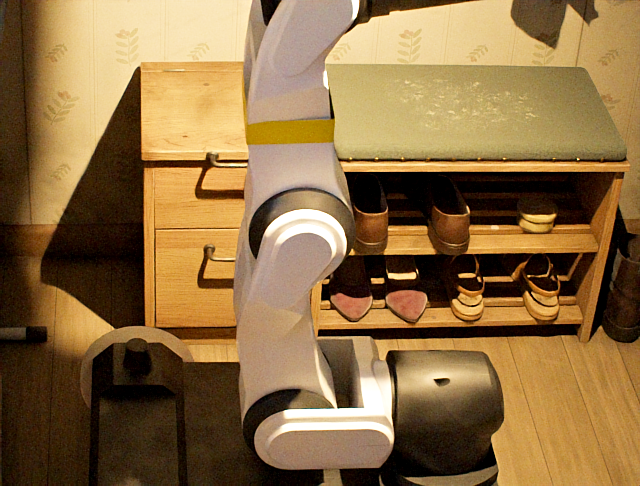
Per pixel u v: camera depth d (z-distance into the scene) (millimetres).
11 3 2636
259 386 2143
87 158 2851
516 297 2857
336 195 1959
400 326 2778
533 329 2868
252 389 2145
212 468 2264
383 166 2539
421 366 2204
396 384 2194
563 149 2565
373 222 2612
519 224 2749
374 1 1788
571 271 2895
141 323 2808
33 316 2802
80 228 2935
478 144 2550
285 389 2150
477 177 2888
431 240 2684
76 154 2842
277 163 1920
